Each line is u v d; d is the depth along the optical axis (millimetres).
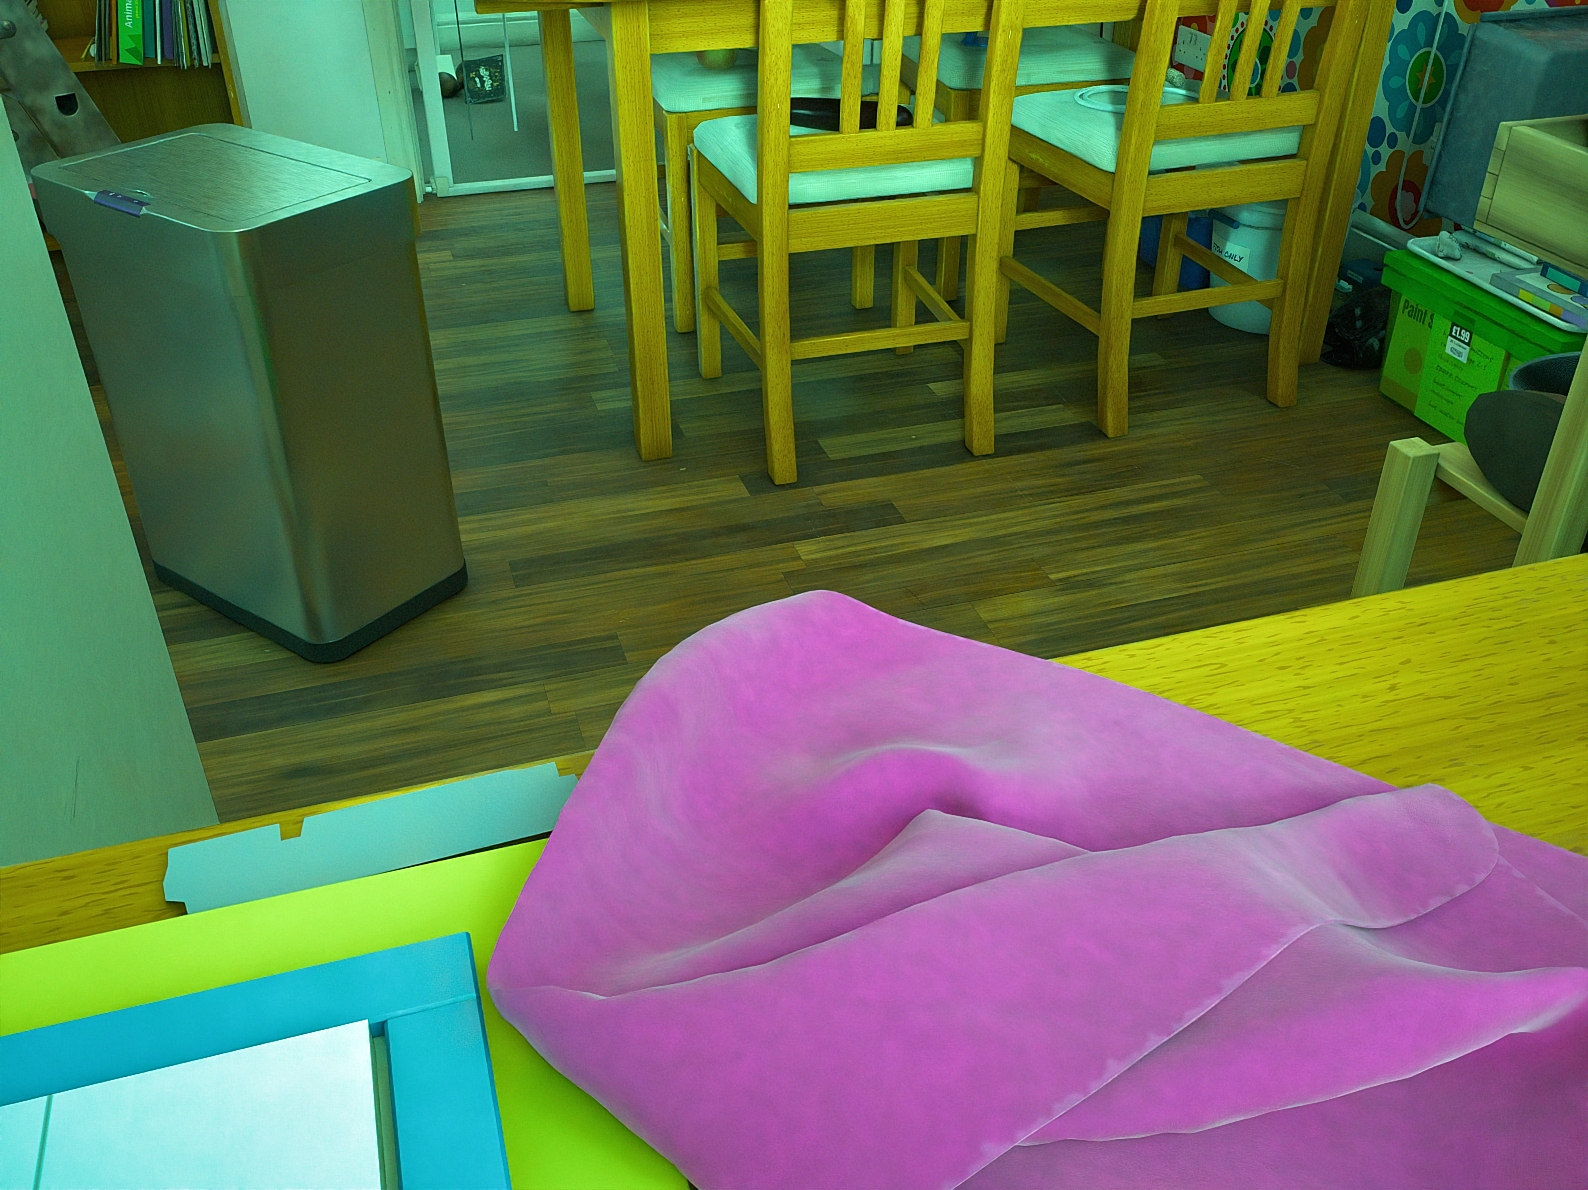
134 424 1825
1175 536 2098
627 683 1791
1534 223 1083
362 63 3245
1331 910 269
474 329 2767
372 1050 237
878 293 2928
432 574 1915
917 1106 226
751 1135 220
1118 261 2241
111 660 1085
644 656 1841
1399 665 367
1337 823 304
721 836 308
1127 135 2142
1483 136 2265
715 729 329
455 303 2882
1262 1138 236
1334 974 244
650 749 303
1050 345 2699
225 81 2916
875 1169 221
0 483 870
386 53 3233
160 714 1236
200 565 1895
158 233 1566
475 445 2348
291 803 1600
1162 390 2528
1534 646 374
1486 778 329
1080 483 2236
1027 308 2858
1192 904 265
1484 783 328
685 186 2593
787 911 265
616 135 2033
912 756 317
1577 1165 220
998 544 2079
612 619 1913
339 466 1724
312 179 1659
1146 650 373
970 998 243
